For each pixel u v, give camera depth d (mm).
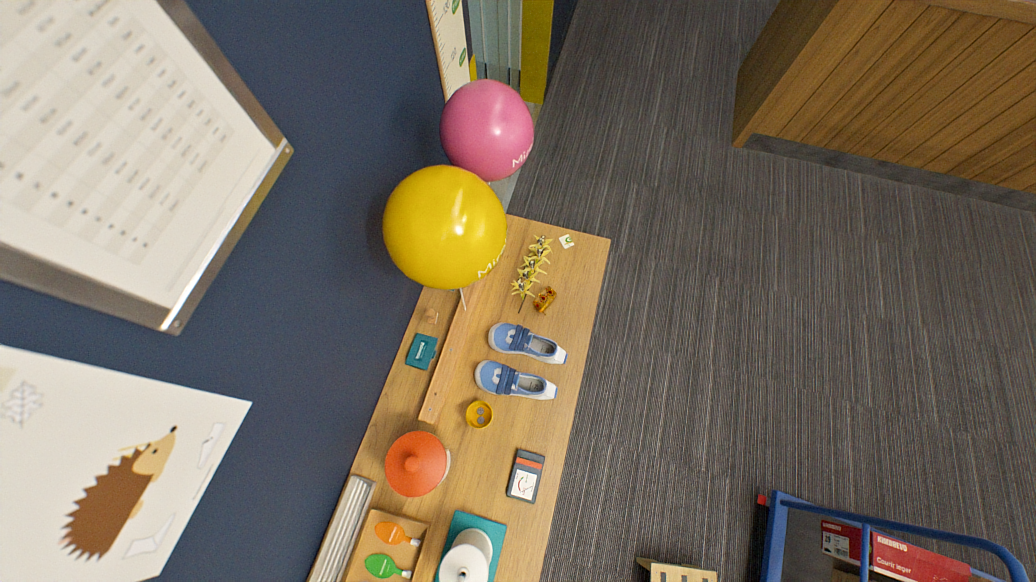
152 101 307
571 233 1164
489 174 710
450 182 552
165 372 388
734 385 1807
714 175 2260
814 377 1830
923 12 1544
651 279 2001
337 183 584
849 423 1755
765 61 2162
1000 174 2063
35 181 253
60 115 256
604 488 1633
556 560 1533
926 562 1226
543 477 914
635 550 1552
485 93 646
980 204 2226
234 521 551
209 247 389
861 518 1132
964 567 1221
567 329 1051
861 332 1919
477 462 923
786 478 1664
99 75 271
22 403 282
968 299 2000
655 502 1618
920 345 1901
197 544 492
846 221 2162
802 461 1691
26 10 230
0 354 264
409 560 844
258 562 637
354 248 680
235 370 479
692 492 1635
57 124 256
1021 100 1729
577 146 2316
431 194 540
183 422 423
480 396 980
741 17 2795
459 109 652
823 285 2011
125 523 386
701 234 2108
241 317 467
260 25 393
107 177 290
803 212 2177
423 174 563
